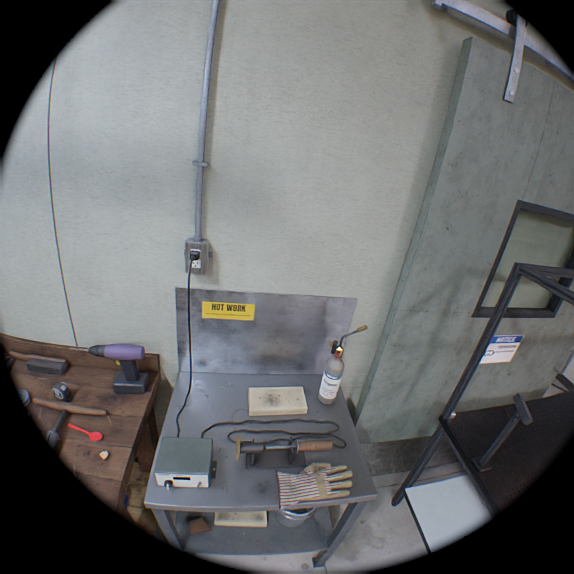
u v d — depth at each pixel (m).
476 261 1.109
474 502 1.306
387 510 1.449
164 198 0.901
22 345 0.978
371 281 1.158
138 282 0.994
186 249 0.927
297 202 0.980
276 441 0.949
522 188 1.016
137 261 0.964
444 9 0.803
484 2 0.801
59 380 0.964
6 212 0.808
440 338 1.241
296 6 0.749
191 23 0.722
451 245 1.058
